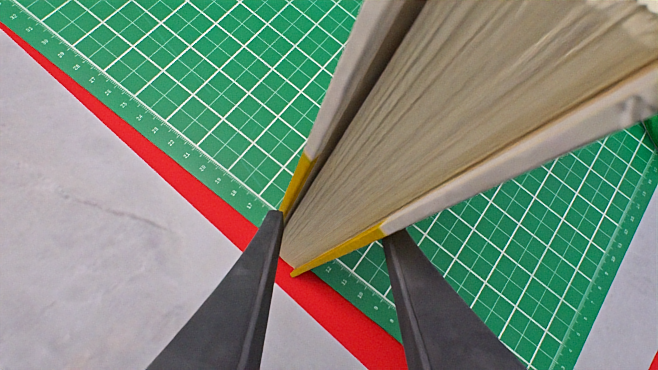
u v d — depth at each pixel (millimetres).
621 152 329
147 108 265
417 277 96
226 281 96
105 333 230
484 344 76
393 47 60
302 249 185
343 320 256
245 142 271
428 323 81
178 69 276
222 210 260
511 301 277
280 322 249
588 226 305
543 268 289
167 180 258
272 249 111
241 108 277
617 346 287
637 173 326
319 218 130
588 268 295
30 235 236
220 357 74
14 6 266
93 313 231
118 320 233
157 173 258
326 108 69
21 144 248
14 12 265
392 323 258
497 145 52
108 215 246
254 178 266
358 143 77
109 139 258
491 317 272
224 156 266
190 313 241
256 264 103
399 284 96
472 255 281
